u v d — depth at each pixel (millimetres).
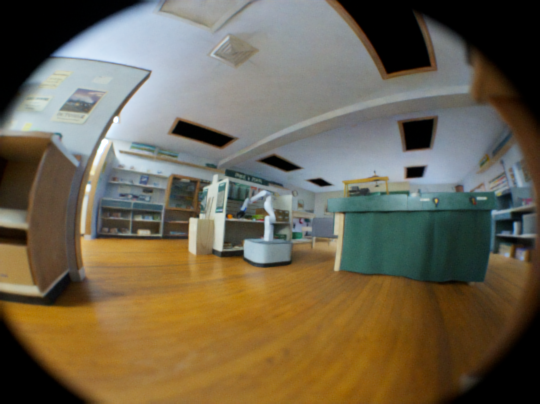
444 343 182
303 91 1439
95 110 466
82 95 329
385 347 289
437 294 563
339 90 1313
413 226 932
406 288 768
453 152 1842
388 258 1054
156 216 2755
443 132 1429
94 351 130
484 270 437
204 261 1533
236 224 2370
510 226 772
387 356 240
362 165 3749
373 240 1137
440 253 732
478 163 1695
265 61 941
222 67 1004
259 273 1280
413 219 938
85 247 1144
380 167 3666
